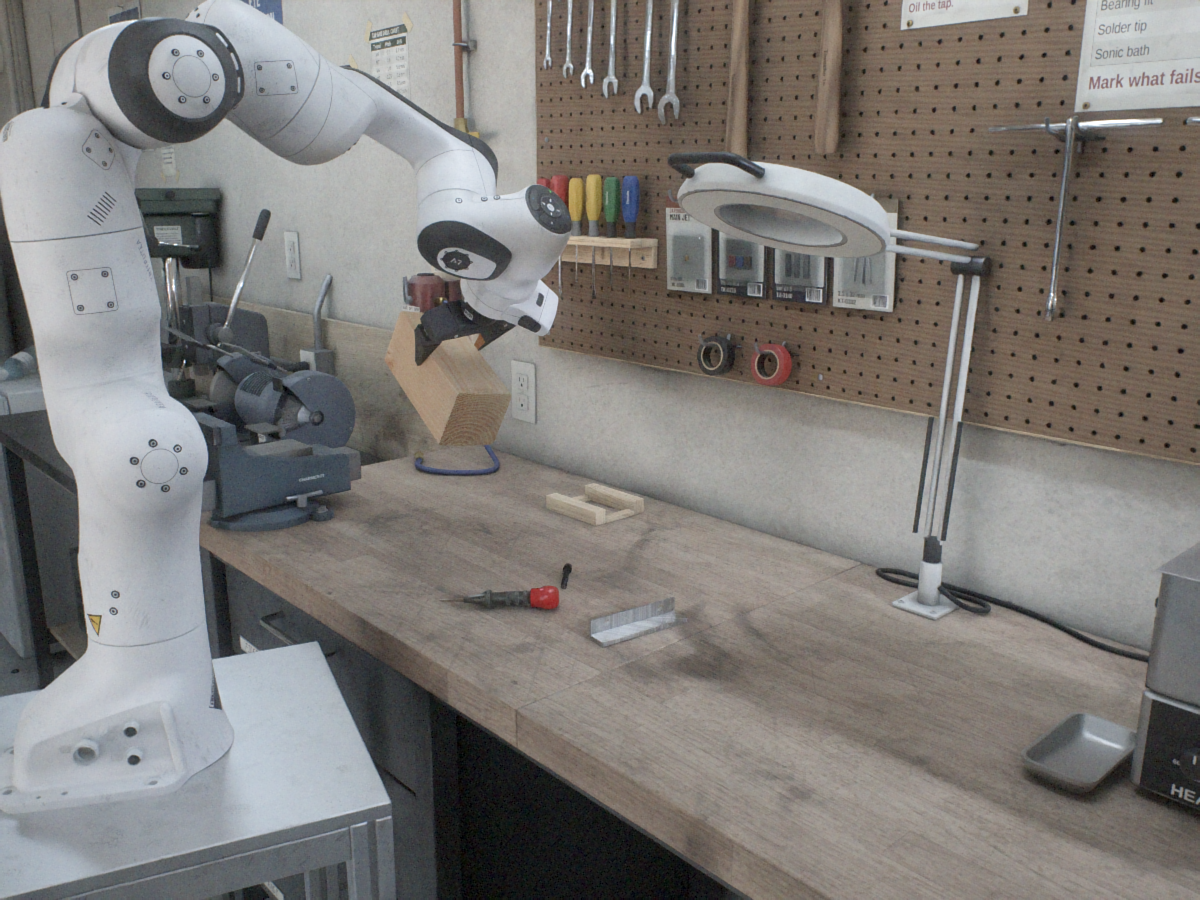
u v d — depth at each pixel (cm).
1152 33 103.7
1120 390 112.0
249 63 96.8
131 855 89.8
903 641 118.7
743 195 88.0
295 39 100.9
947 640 119.0
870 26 126.8
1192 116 102.5
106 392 93.8
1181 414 107.8
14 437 255.7
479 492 175.9
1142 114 105.8
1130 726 100.1
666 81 152.9
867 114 129.1
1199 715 83.7
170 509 92.2
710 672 111.2
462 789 134.4
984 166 119.1
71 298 89.1
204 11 96.2
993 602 129.3
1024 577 126.4
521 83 181.0
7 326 449.3
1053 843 82.4
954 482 131.3
